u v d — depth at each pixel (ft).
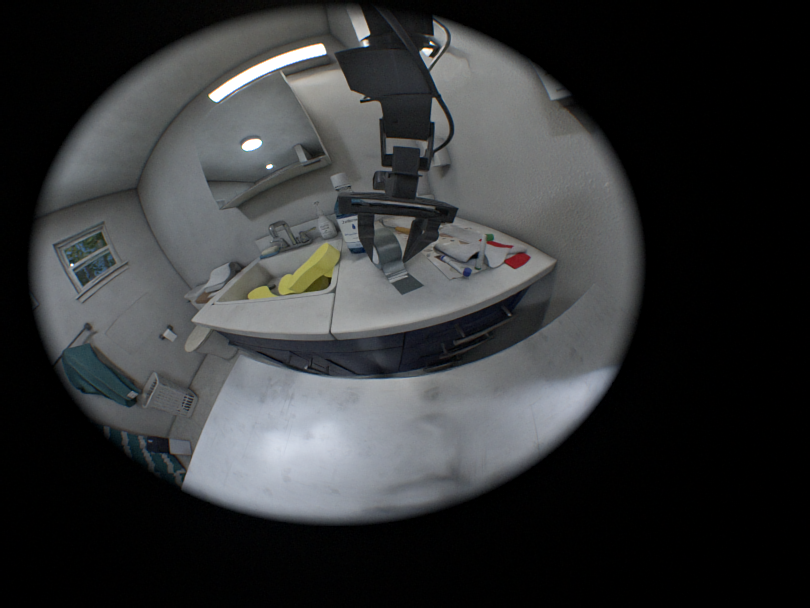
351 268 0.906
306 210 1.903
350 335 0.496
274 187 1.695
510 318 0.383
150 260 2.124
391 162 0.373
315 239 1.977
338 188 0.841
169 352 1.717
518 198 0.359
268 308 0.752
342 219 0.925
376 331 0.466
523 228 0.412
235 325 0.664
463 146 0.545
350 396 0.189
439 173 1.141
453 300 0.420
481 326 0.648
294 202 1.835
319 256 1.029
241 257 2.510
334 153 1.373
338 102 0.803
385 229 0.693
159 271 2.443
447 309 0.400
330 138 1.229
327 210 1.888
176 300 2.871
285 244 1.869
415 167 0.327
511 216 0.492
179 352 2.070
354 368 1.376
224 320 0.737
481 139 0.327
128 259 1.268
